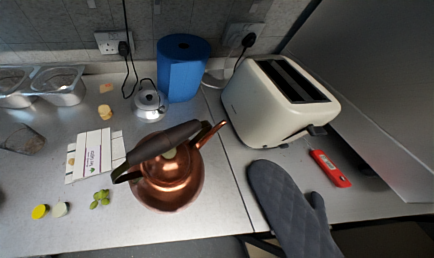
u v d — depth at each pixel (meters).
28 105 0.513
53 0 0.419
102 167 0.377
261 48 0.614
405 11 0.293
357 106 0.370
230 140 0.445
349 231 0.820
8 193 0.350
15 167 0.388
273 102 0.309
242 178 0.377
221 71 0.666
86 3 0.431
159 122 0.484
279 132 0.328
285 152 0.423
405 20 0.294
